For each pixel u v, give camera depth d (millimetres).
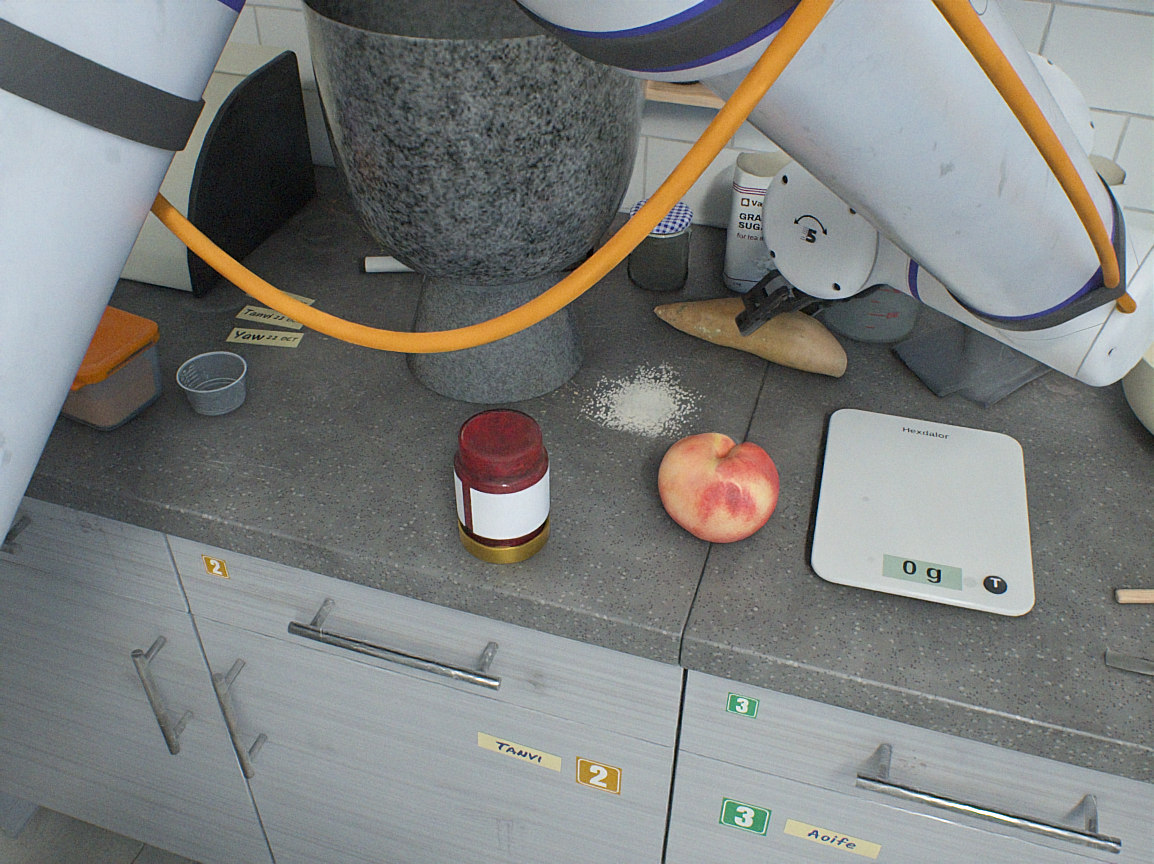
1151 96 1053
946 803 824
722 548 874
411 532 885
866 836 952
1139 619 817
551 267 919
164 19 314
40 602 1157
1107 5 1016
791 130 384
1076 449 975
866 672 778
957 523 873
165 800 1368
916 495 898
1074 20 1034
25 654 1244
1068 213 506
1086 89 1069
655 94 1136
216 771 1270
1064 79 783
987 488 906
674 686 906
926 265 534
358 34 768
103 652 1180
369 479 935
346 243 1252
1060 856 887
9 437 350
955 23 305
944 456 938
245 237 1213
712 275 1204
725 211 1276
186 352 1080
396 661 932
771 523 897
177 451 961
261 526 888
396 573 863
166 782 1334
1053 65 783
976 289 552
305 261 1220
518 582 843
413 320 1052
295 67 1238
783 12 286
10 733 1398
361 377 1049
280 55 1213
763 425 998
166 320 1125
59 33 294
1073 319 609
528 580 845
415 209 850
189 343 1092
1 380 334
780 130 387
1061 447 977
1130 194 1117
